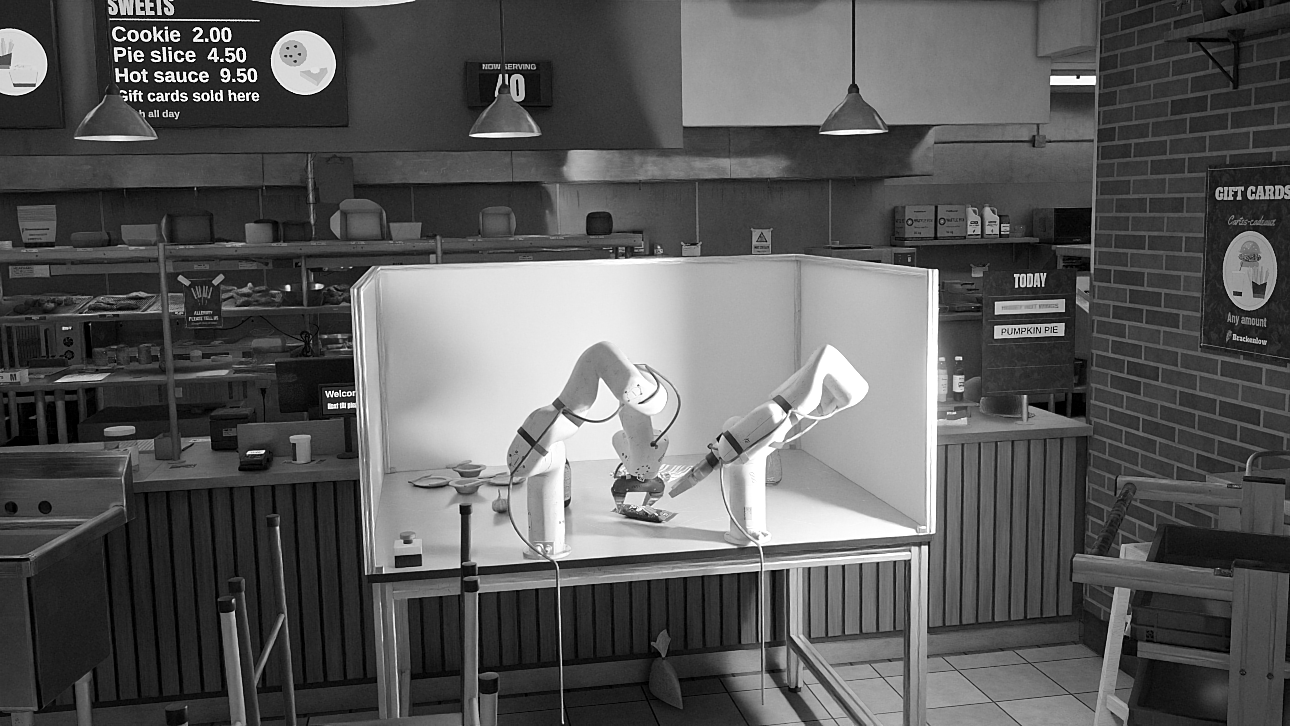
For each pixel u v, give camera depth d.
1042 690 4.366
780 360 4.283
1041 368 4.708
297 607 4.199
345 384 4.321
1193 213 4.006
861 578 4.598
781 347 4.278
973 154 10.081
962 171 10.081
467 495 3.714
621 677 4.501
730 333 4.236
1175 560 2.524
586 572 3.036
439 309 4.035
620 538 3.198
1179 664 2.430
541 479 3.024
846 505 3.500
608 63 5.938
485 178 8.366
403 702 3.830
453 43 5.787
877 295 3.518
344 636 4.261
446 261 6.517
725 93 6.895
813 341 4.127
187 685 4.161
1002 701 4.277
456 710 4.292
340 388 4.317
